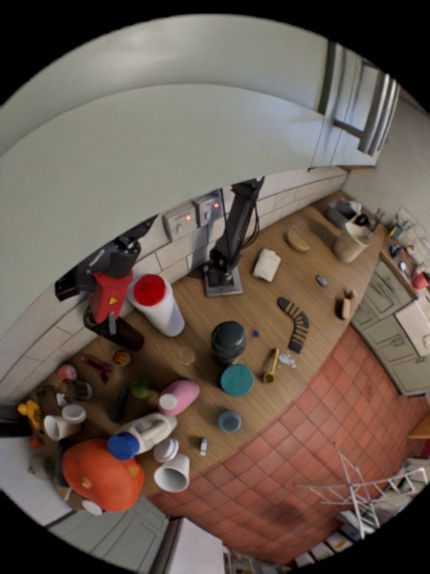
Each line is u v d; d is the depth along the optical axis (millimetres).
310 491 709
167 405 269
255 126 65
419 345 691
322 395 1196
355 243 605
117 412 424
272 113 60
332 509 477
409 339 807
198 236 569
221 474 913
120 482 218
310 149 105
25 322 291
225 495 794
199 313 617
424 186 399
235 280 661
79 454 229
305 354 540
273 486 811
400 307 835
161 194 73
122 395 453
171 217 411
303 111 63
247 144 74
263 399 478
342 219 805
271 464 935
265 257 709
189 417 454
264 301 638
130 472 270
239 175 93
